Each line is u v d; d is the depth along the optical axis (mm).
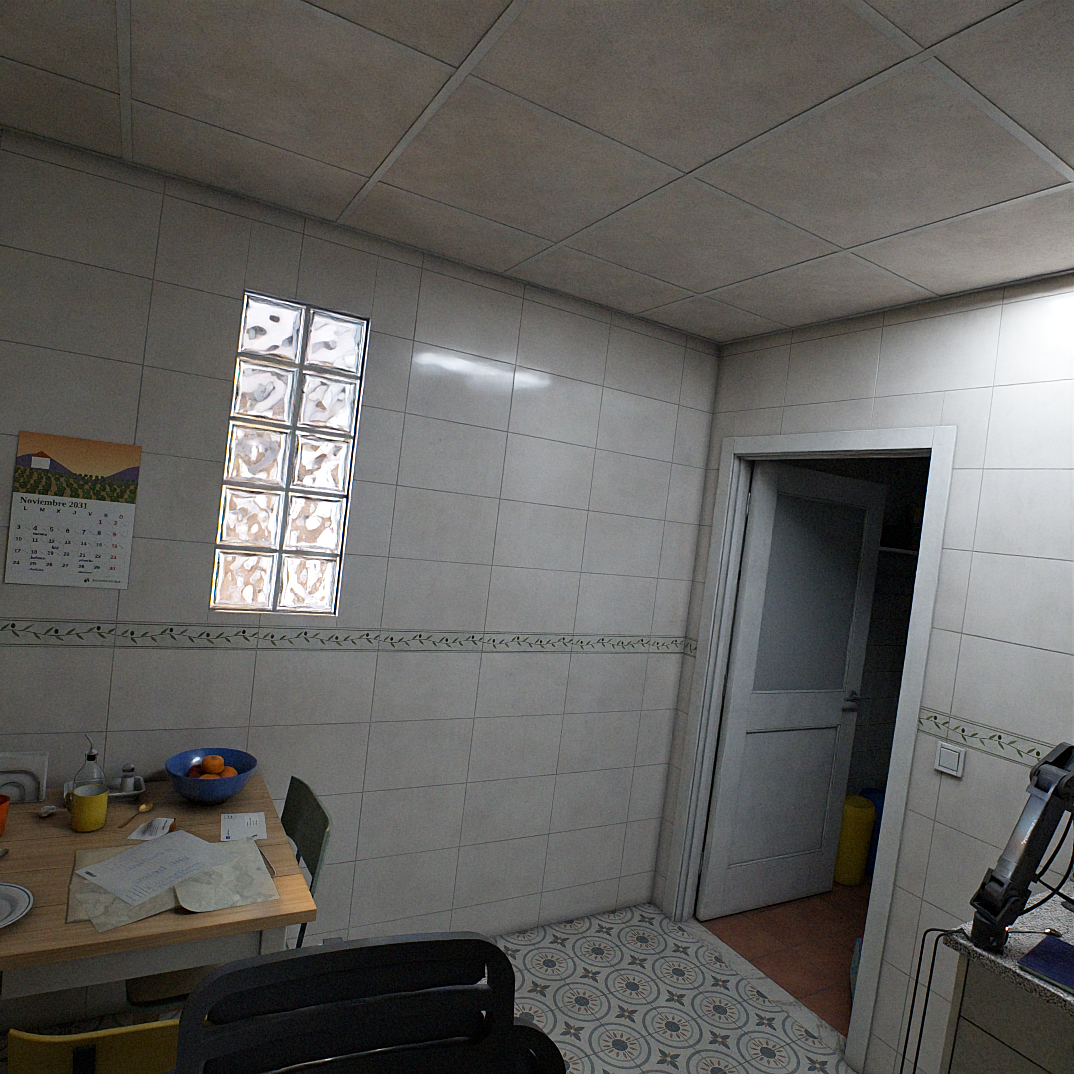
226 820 1888
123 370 1972
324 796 2364
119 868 1574
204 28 1308
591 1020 2332
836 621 3300
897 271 2065
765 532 3013
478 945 747
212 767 1982
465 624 2577
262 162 1849
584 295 2651
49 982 1337
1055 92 1197
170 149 1825
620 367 2830
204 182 2012
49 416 1892
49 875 1518
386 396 2362
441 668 2543
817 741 3296
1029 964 1334
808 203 1727
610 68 1304
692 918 3049
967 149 1407
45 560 1911
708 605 2999
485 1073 834
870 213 1735
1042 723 1868
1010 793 1919
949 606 2120
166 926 1401
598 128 1513
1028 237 1742
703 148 1541
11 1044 989
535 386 2643
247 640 2201
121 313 1957
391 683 2452
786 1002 2534
